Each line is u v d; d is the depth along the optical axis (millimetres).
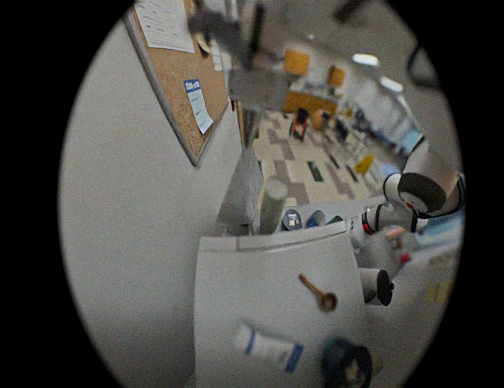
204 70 293
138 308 77
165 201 196
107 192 58
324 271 176
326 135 2951
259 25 60
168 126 186
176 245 224
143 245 121
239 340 96
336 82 2554
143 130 115
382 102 2575
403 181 96
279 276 177
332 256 189
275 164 2032
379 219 289
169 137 196
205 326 124
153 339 79
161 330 104
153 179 157
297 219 455
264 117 3346
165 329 114
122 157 80
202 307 141
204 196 423
